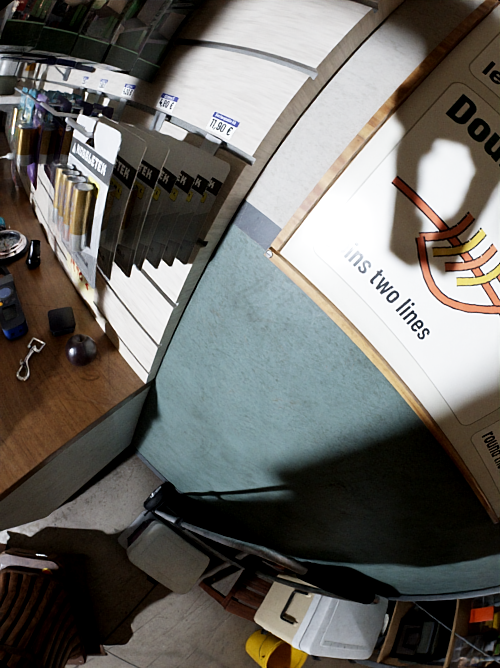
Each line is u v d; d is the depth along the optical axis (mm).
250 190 203
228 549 914
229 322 292
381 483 284
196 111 156
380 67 89
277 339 267
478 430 169
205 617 575
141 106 181
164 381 452
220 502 693
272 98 125
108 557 600
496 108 54
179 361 388
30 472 217
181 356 379
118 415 446
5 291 299
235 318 284
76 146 97
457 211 118
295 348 260
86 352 353
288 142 164
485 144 78
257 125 143
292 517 482
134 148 98
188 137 174
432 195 123
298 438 325
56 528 549
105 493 802
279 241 199
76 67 133
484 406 158
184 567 582
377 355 199
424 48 57
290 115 138
